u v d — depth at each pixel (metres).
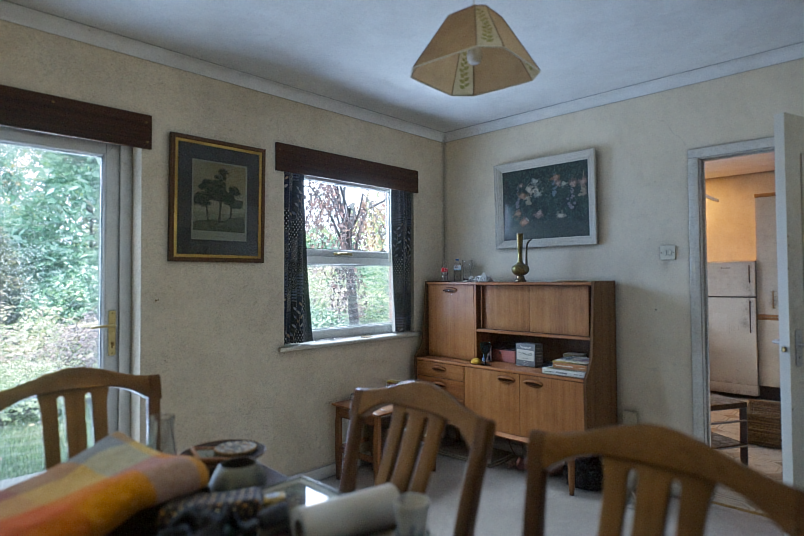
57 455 1.440
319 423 3.461
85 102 2.509
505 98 3.538
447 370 3.808
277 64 2.953
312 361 3.432
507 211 3.970
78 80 2.506
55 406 1.482
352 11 2.373
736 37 2.656
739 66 2.940
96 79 2.561
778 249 2.229
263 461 3.161
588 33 2.602
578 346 3.562
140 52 2.696
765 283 5.574
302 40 2.658
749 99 2.921
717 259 6.404
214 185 2.956
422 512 1.006
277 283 3.258
